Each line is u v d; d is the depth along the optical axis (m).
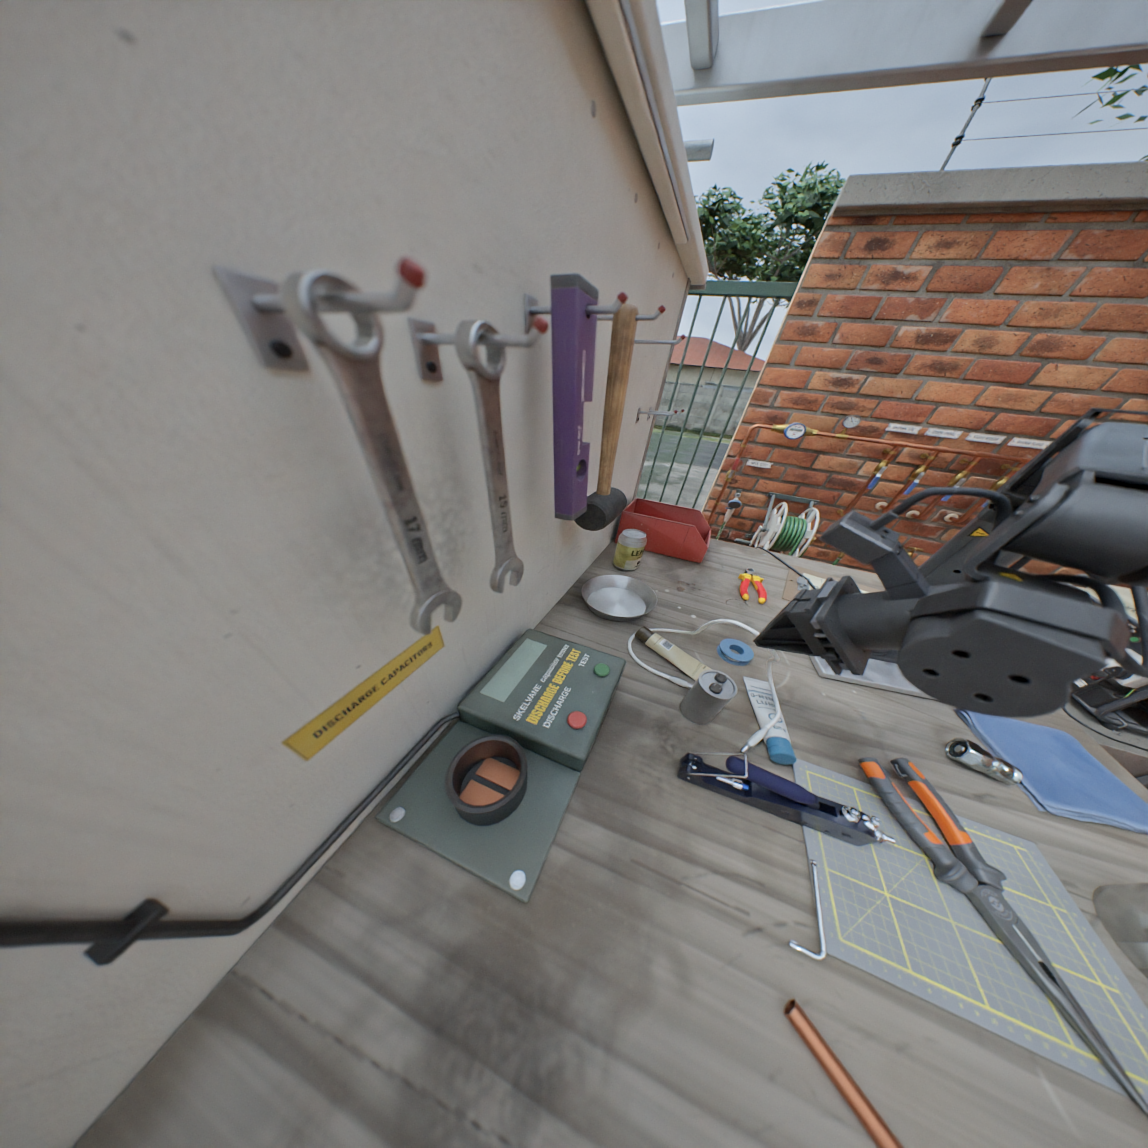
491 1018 0.213
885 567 0.243
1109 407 1.217
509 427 0.284
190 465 0.117
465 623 0.338
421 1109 0.184
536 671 0.415
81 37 0.076
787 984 0.238
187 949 0.186
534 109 0.192
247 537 0.141
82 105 0.079
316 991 0.215
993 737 0.441
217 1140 0.172
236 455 0.128
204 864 0.177
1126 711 1.363
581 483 0.332
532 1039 0.207
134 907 0.153
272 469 0.140
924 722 0.460
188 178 0.096
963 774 0.396
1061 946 0.268
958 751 0.406
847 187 1.102
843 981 0.242
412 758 0.340
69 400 0.092
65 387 0.090
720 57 0.384
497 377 0.183
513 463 0.310
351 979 0.221
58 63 0.075
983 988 0.244
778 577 0.808
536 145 0.202
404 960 0.230
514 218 0.207
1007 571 0.215
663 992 0.229
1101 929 0.283
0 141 0.073
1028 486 0.322
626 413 0.589
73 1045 0.151
